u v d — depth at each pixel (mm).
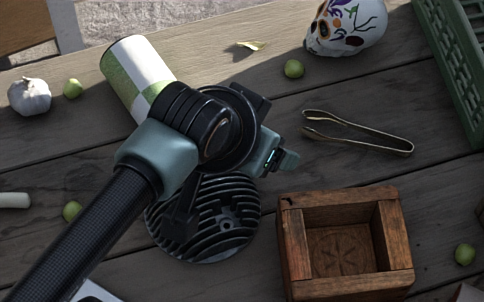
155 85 1092
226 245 1051
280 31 1225
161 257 1066
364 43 1137
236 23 1231
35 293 495
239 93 658
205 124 575
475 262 1066
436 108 1169
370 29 1117
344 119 1159
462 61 1113
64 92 1156
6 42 1958
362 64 1201
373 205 1027
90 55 1203
